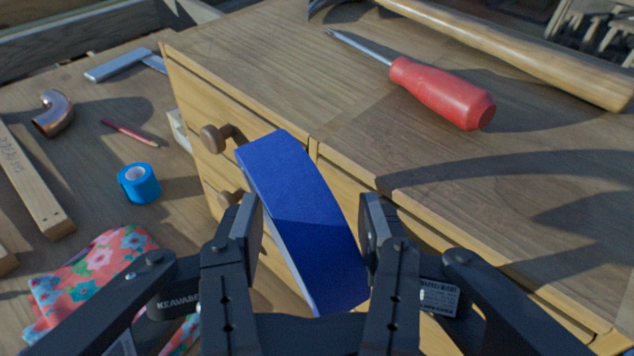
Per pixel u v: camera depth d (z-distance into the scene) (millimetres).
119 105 786
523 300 96
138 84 842
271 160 151
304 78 333
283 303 497
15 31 1014
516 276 210
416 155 268
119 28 1059
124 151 690
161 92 823
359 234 159
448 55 370
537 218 231
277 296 503
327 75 338
